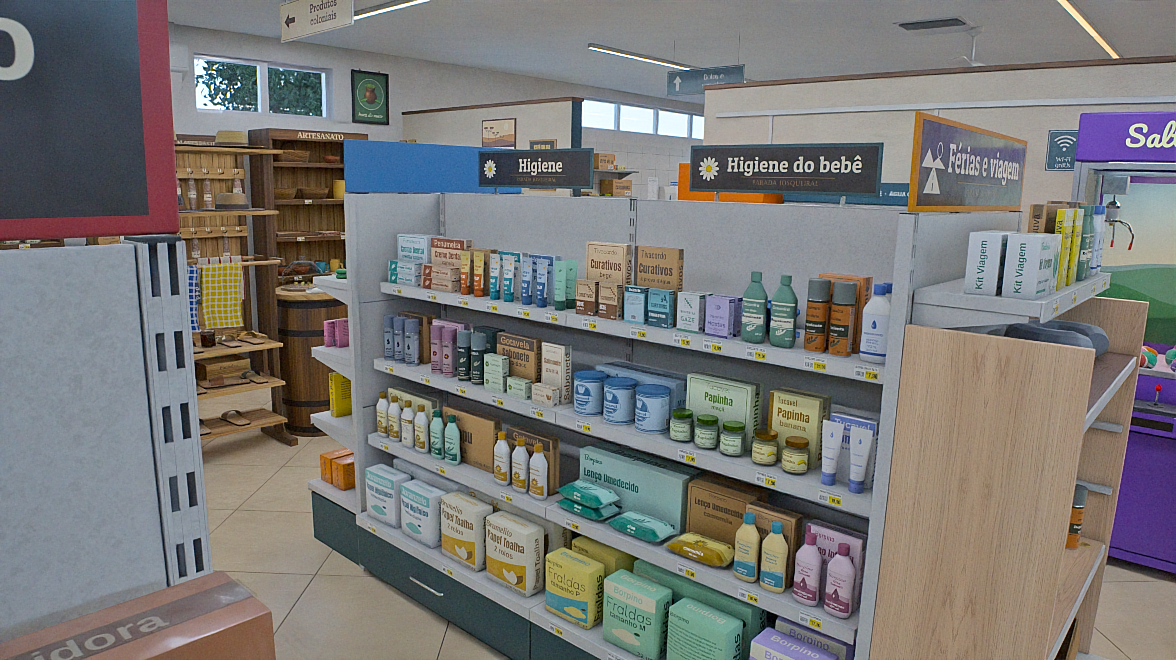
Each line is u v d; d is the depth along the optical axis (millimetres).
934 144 1547
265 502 3769
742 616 2044
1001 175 1957
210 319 4147
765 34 5813
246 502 3762
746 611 2035
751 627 2039
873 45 6094
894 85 4201
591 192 9212
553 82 8634
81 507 478
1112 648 2625
